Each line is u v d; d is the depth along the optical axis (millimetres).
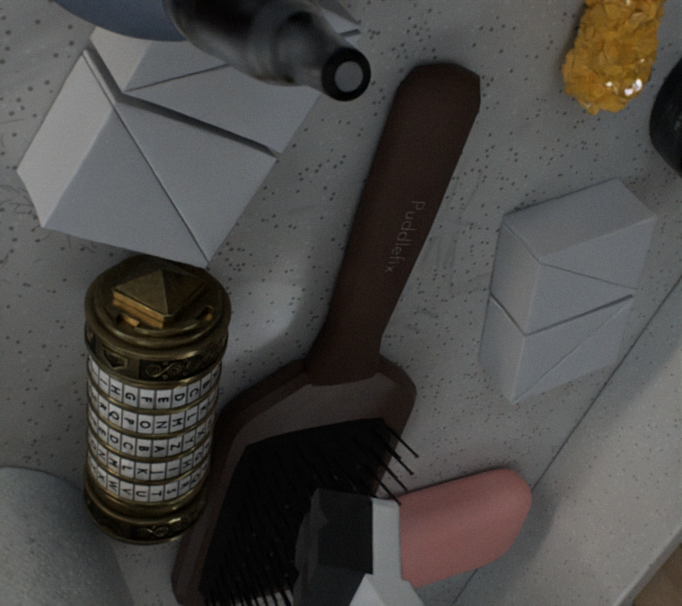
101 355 300
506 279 399
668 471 476
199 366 304
